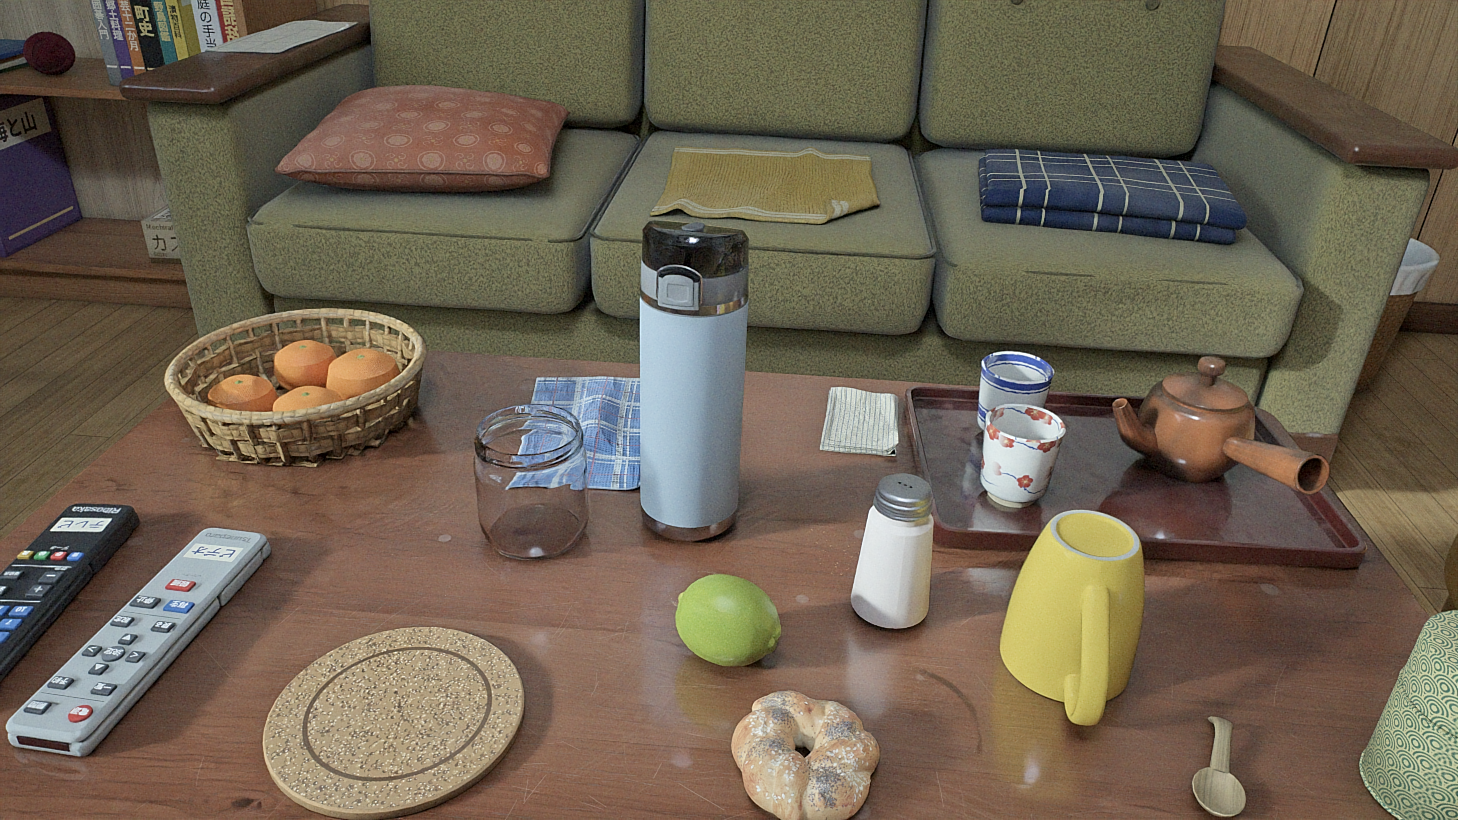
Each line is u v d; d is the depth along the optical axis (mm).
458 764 620
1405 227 1442
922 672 713
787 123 1914
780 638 739
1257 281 1457
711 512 817
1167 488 918
